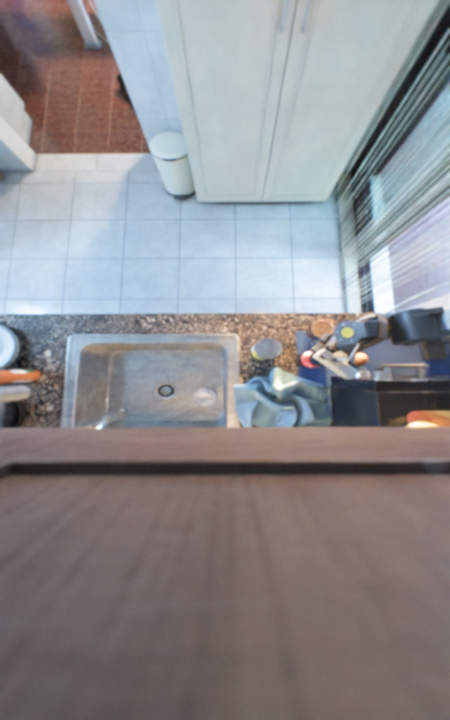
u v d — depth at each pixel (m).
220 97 1.092
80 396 0.795
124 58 1.214
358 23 0.858
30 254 1.814
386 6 0.818
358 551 0.070
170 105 1.432
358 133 1.263
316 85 1.047
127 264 1.800
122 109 1.992
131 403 0.937
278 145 1.330
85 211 1.863
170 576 0.062
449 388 0.518
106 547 0.072
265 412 0.764
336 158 1.414
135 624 0.051
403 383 0.520
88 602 0.055
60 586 0.060
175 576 0.062
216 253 1.811
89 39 2.035
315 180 1.581
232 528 0.081
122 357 0.962
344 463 0.123
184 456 0.129
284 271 1.790
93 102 2.003
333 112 1.158
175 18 0.845
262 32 0.881
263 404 0.768
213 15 0.838
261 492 0.104
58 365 0.789
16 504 0.095
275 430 0.182
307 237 1.828
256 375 0.783
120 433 0.175
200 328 0.805
